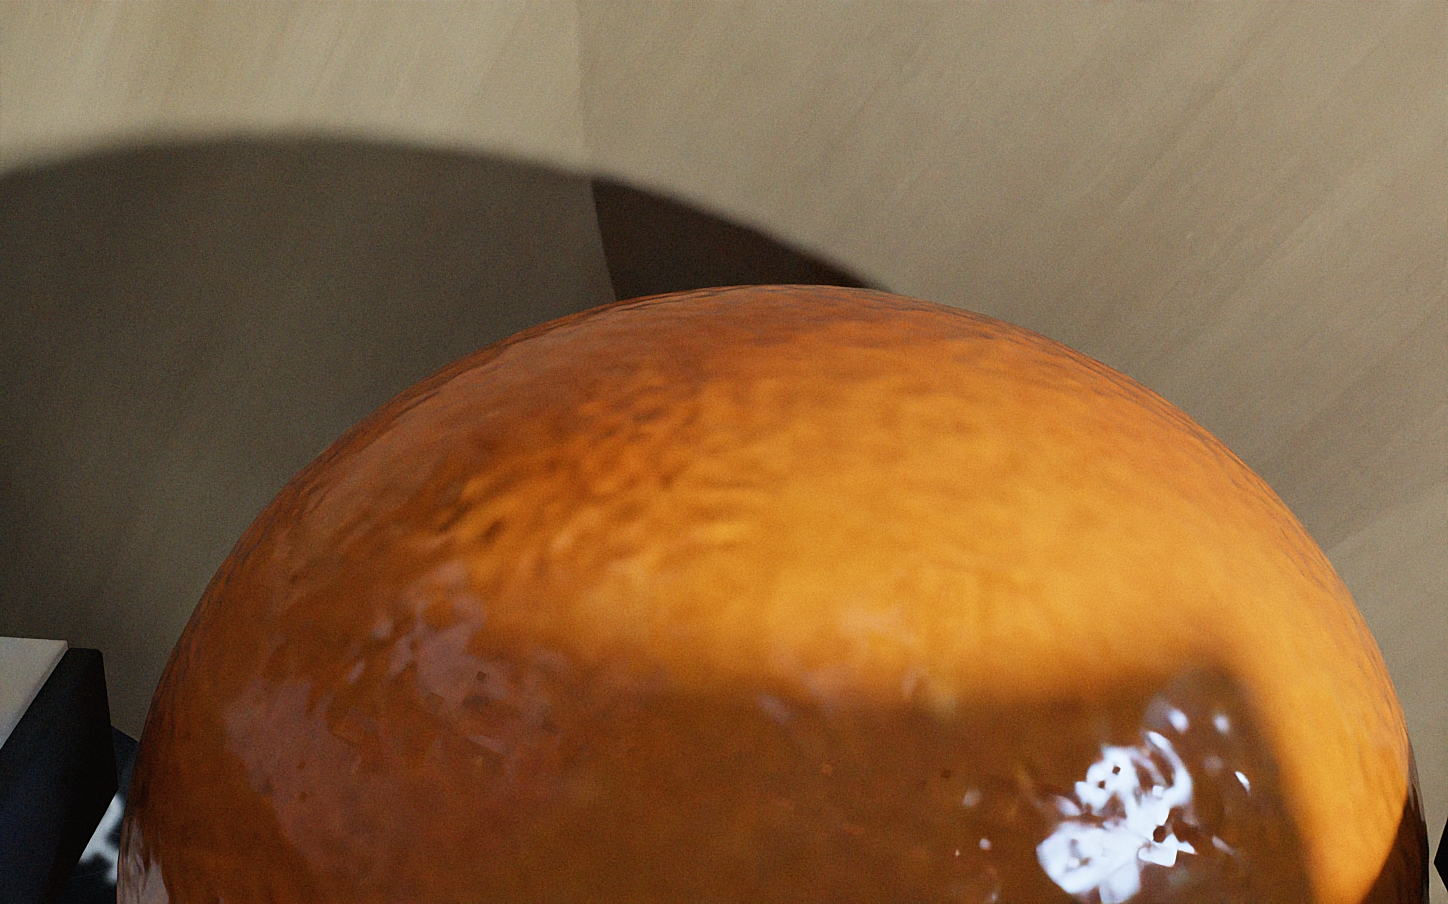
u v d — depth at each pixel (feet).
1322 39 0.389
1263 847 0.293
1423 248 0.407
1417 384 0.426
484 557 0.301
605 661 0.284
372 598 0.308
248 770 0.309
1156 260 0.429
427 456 0.327
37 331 0.558
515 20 0.446
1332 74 0.392
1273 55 0.394
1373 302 0.418
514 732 0.284
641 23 0.436
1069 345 0.449
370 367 0.524
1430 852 0.504
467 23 0.451
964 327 0.349
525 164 0.469
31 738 0.324
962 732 0.278
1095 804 0.280
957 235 0.442
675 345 0.334
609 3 0.436
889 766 0.275
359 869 0.289
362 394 0.531
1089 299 0.440
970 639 0.284
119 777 1.337
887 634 0.283
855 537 0.292
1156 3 0.395
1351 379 0.431
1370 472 0.443
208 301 0.529
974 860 0.273
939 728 0.278
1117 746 0.284
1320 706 0.311
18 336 0.562
